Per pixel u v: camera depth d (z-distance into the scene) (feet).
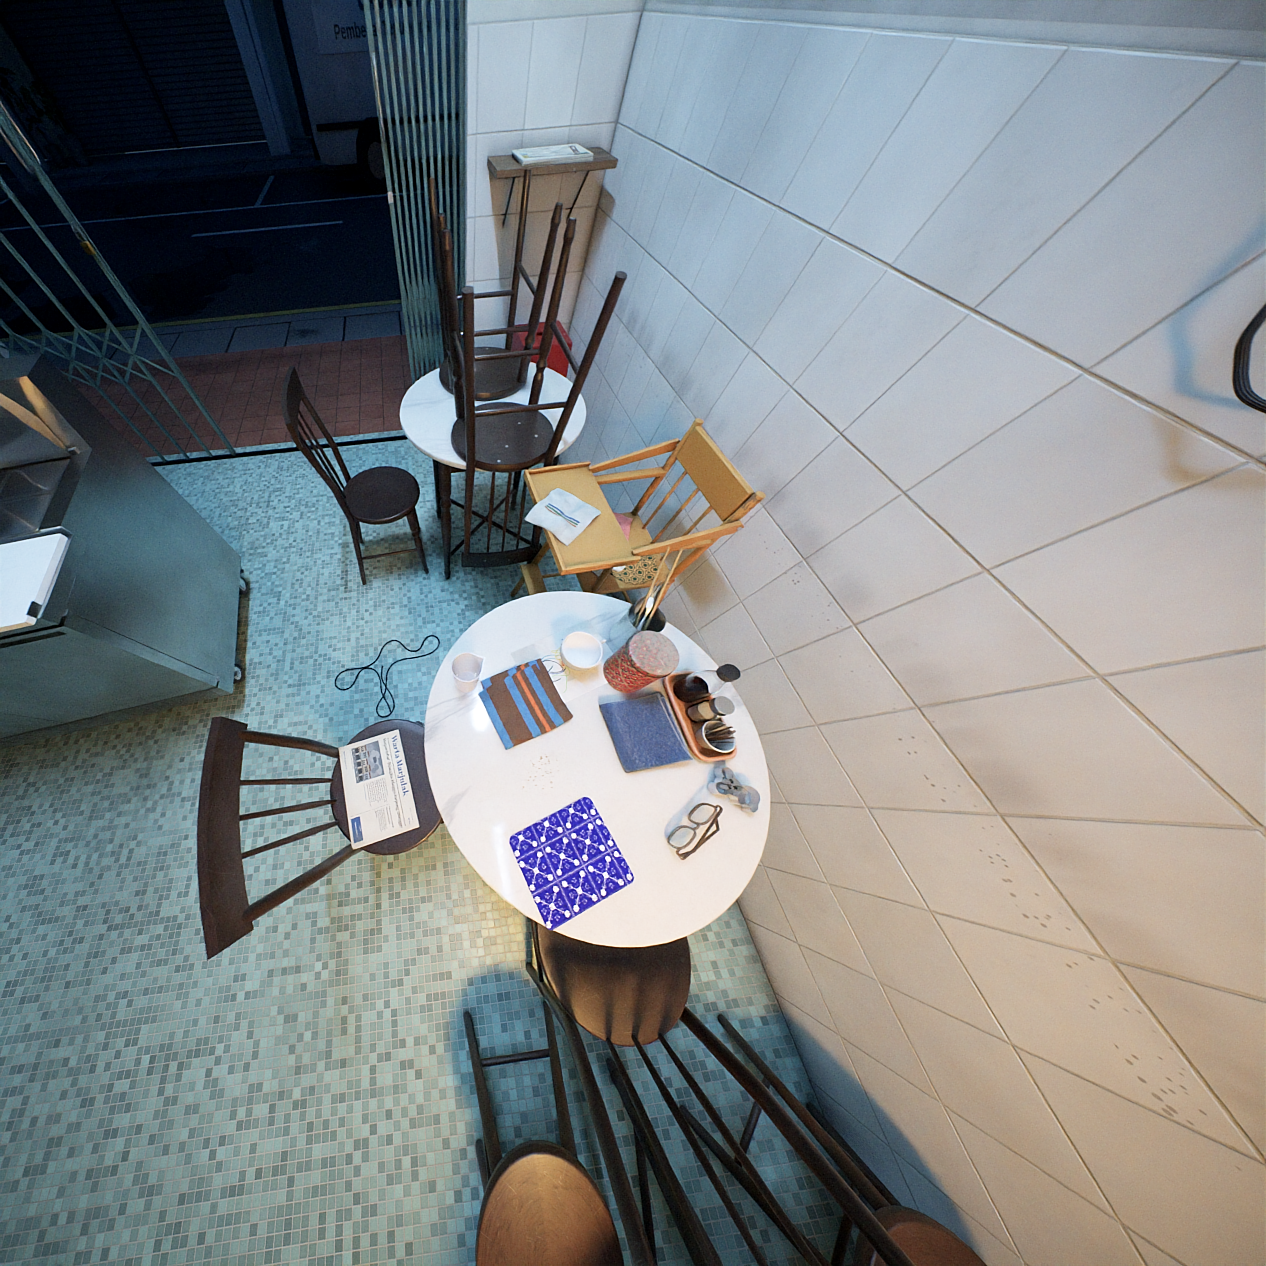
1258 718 1.203
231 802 1.904
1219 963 1.315
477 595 5.713
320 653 5.312
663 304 3.751
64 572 2.722
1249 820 1.238
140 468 3.828
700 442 2.924
